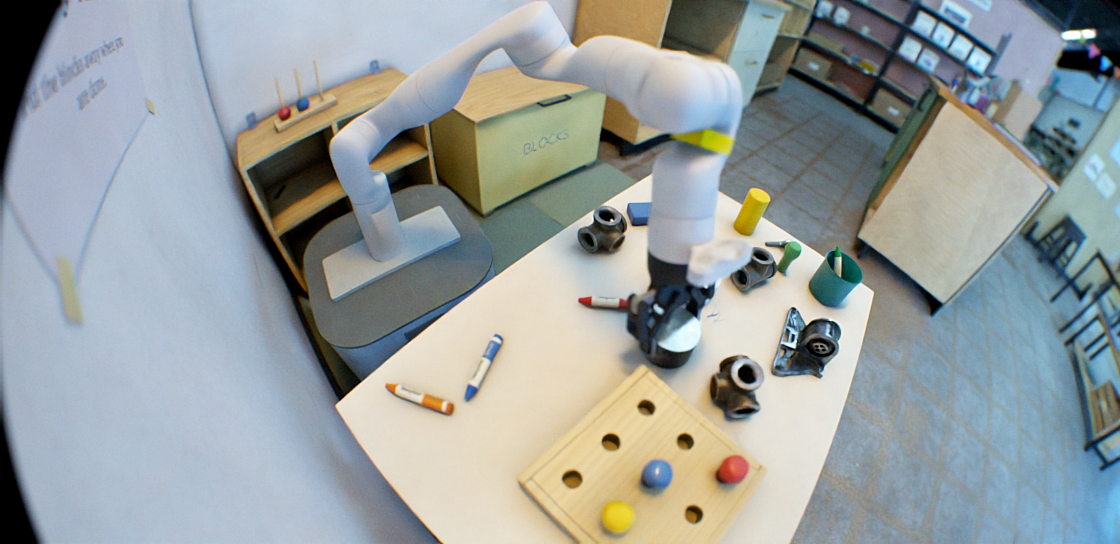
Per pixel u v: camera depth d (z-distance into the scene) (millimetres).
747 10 1576
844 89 3748
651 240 406
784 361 558
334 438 476
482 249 835
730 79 307
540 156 1342
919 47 2878
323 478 320
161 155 162
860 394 1184
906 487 976
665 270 411
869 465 1012
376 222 651
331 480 340
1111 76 1877
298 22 561
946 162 1191
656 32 1279
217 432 151
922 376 1307
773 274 653
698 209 366
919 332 1477
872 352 1326
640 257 641
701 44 1822
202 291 227
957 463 1064
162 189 163
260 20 449
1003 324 1768
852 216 1973
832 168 2349
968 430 1175
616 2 1281
